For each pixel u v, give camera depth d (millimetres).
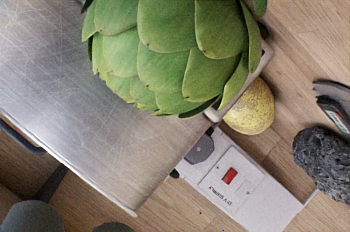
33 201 131
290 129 584
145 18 174
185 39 176
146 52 181
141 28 174
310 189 712
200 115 324
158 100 197
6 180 574
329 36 270
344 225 748
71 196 603
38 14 281
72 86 294
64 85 292
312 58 322
